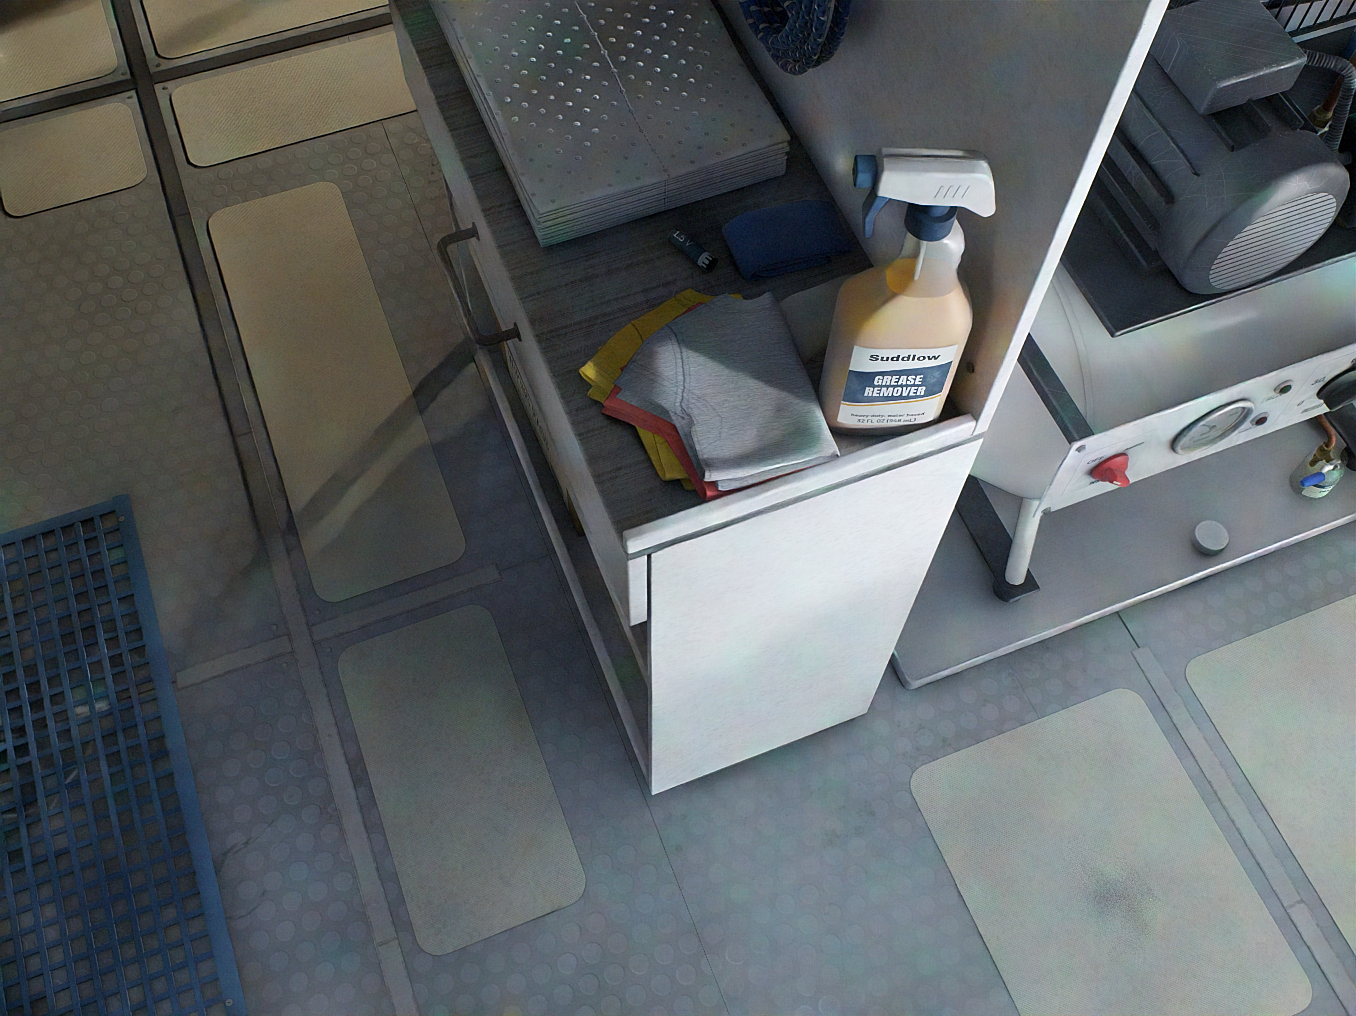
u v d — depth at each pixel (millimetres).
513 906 1618
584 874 1638
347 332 2025
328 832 1660
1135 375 1364
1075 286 1345
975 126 913
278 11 2358
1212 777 1709
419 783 1690
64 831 1651
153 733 1713
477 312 1850
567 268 1161
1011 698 1758
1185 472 1911
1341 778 1711
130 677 1749
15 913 1602
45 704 1729
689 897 1628
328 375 1987
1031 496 1507
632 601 1111
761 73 1273
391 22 2349
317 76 2283
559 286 1151
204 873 1628
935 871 1647
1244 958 1601
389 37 2331
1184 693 1765
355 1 2374
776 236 1153
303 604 1809
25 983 1563
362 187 2167
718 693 1401
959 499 1839
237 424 1943
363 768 1700
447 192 1629
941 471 1121
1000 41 847
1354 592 1841
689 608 1168
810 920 1617
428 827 1663
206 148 2200
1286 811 1689
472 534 1864
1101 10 737
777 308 1113
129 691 1745
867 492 1100
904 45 974
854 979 1584
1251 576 1850
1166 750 1725
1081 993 1579
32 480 1895
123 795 1678
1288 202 1165
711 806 1683
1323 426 1706
